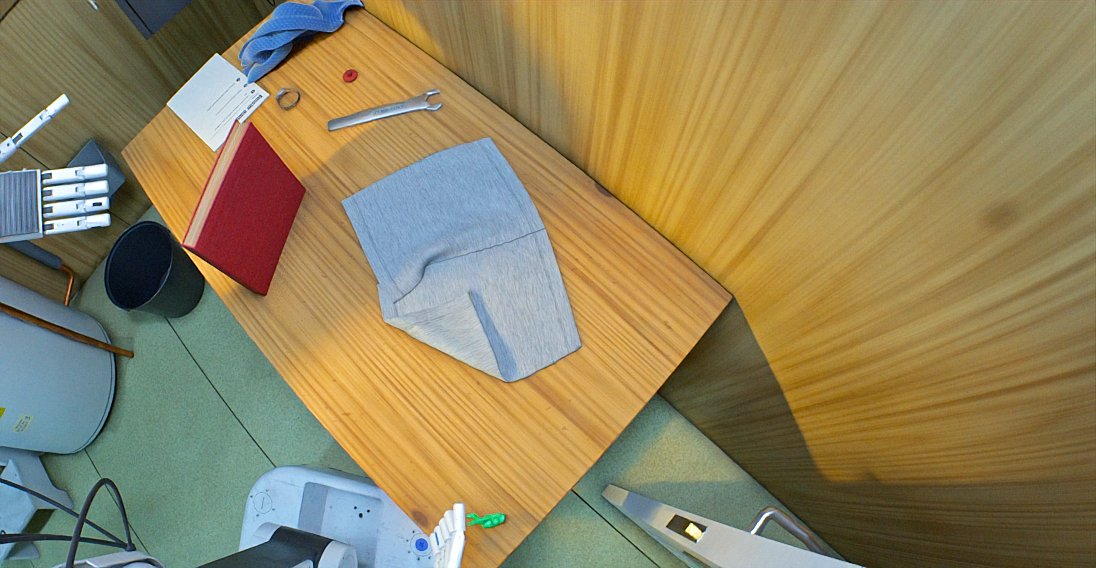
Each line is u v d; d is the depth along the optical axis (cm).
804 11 36.6
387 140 89.8
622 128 69.7
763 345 85.9
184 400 162.0
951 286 44.5
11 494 126.5
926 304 49.1
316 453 157.4
